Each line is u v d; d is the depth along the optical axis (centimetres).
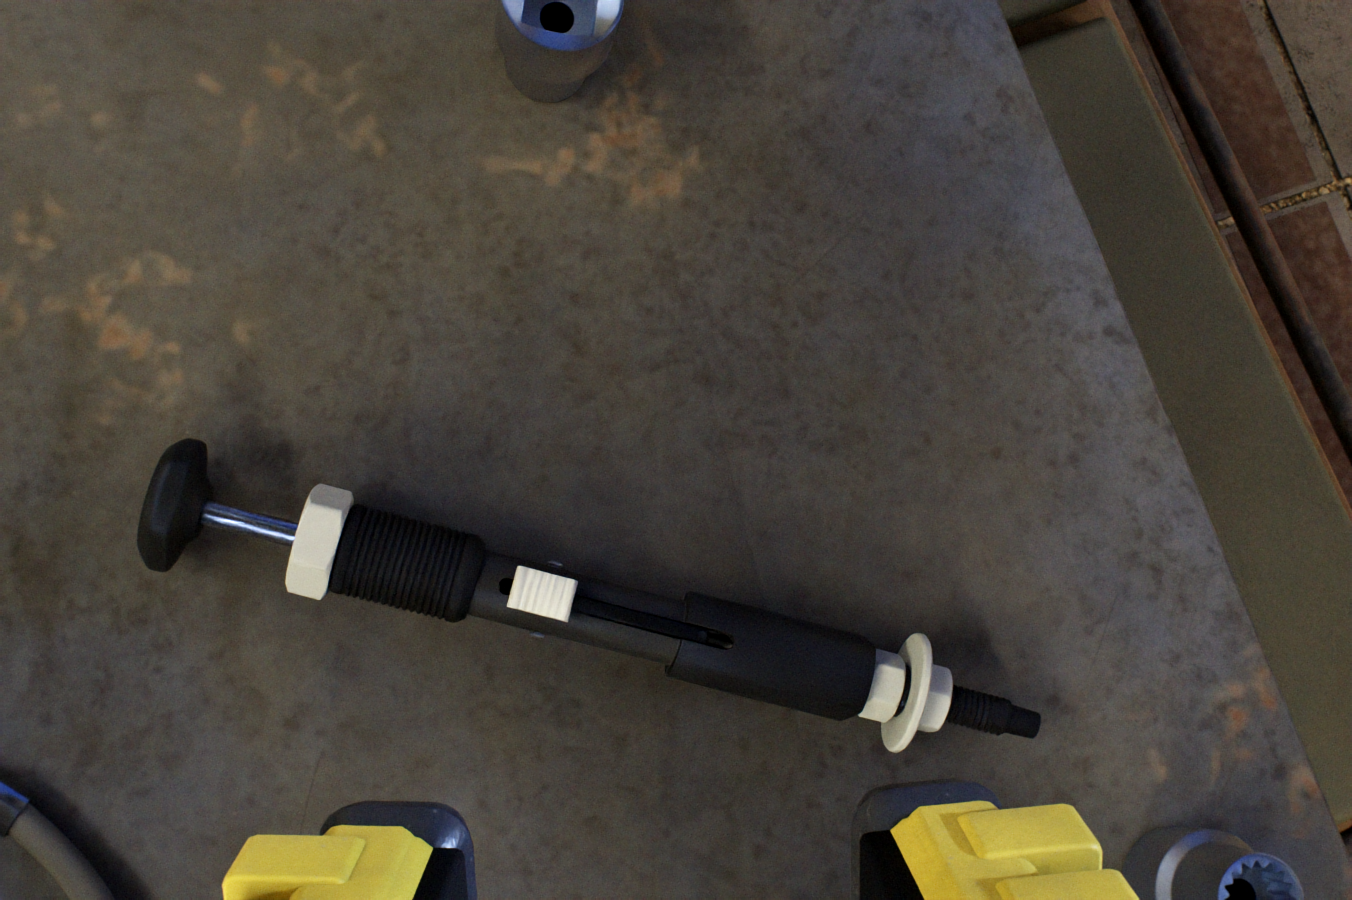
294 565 38.4
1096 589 44.2
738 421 43.4
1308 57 144.2
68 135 42.0
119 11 42.8
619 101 44.5
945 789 14.9
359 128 43.2
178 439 41.1
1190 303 127.4
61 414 40.8
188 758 39.9
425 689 41.0
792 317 44.2
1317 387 130.4
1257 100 142.6
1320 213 141.6
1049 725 43.3
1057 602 43.9
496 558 39.7
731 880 41.3
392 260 42.7
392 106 43.5
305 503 38.8
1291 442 126.7
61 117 42.1
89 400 41.0
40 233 41.5
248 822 39.8
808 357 44.0
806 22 45.7
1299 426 127.0
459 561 39.0
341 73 43.4
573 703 41.5
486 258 43.1
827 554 43.2
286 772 40.2
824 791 42.1
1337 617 124.8
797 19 45.7
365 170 43.1
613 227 43.8
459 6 44.2
